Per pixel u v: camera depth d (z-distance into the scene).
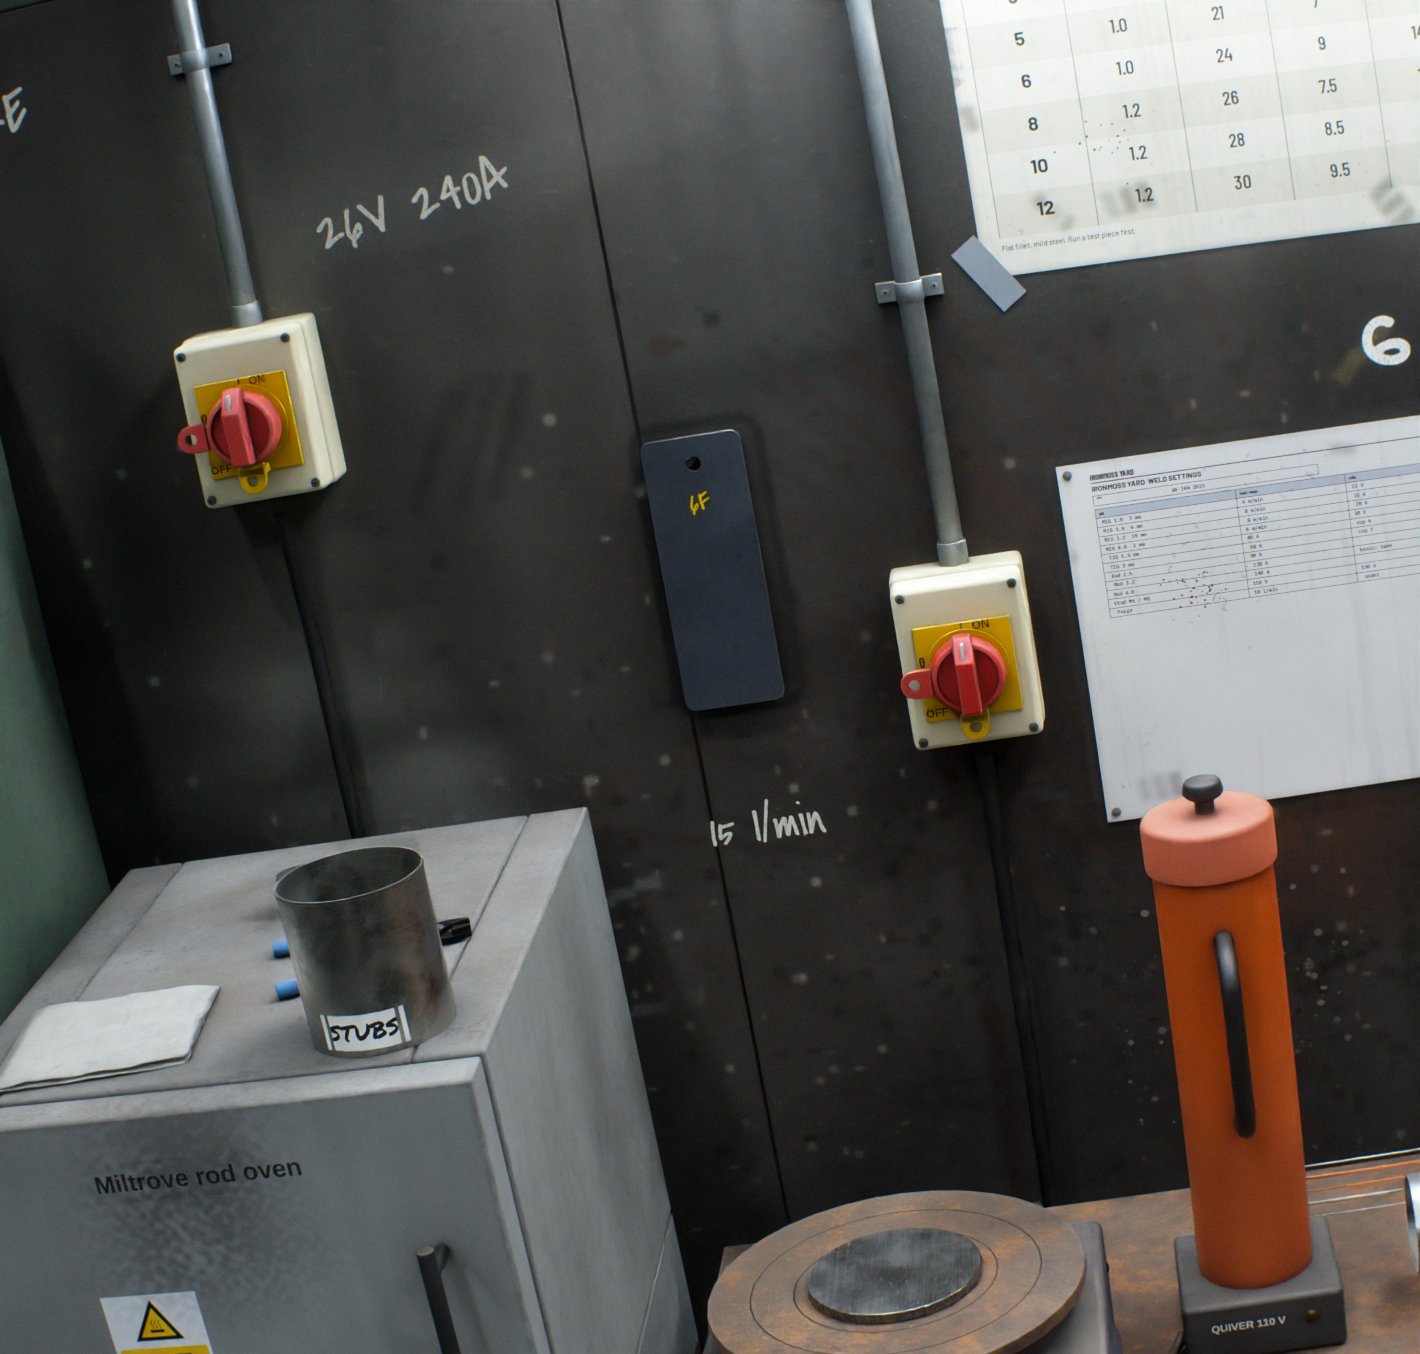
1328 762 2.139
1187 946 1.836
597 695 2.187
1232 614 2.111
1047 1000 2.228
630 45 2.029
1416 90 1.976
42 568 2.203
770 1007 2.254
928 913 2.215
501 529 2.154
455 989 1.829
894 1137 2.277
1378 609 2.097
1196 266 2.036
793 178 2.048
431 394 2.126
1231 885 1.812
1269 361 2.051
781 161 2.045
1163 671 2.130
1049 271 2.049
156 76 2.069
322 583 2.181
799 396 2.098
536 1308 1.756
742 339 2.089
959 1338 1.701
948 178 2.036
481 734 2.207
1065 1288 1.737
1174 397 2.067
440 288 2.100
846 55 2.015
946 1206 1.884
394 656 2.195
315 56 2.054
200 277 2.115
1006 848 2.153
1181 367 2.060
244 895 2.107
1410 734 2.125
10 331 2.143
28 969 2.072
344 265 2.102
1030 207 2.035
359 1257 1.728
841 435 2.104
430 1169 1.702
